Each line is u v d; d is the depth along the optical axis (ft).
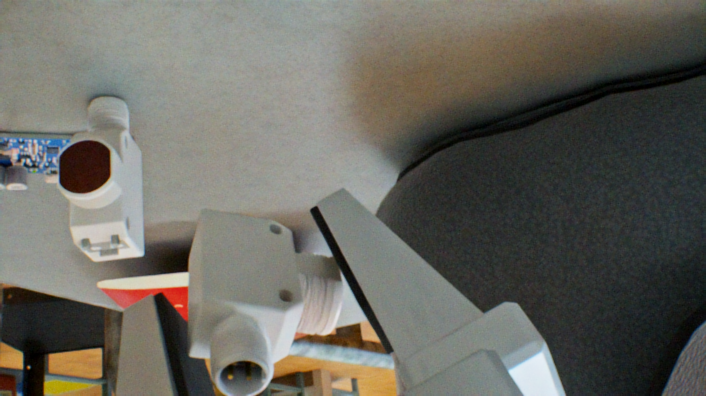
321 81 0.863
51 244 1.208
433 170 0.952
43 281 1.361
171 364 0.540
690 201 0.807
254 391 0.533
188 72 0.815
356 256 0.541
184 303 1.287
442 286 0.495
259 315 0.554
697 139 0.827
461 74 0.885
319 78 0.857
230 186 1.090
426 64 0.857
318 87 0.874
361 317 1.870
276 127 0.948
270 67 0.825
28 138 0.886
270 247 0.615
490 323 0.449
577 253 0.844
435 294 0.493
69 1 0.690
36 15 0.702
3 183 0.929
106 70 0.794
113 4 0.701
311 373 16.438
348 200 0.586
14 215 1.093
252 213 1.190
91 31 0.733
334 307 0.600
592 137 0.871
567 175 0.870
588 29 0.831
